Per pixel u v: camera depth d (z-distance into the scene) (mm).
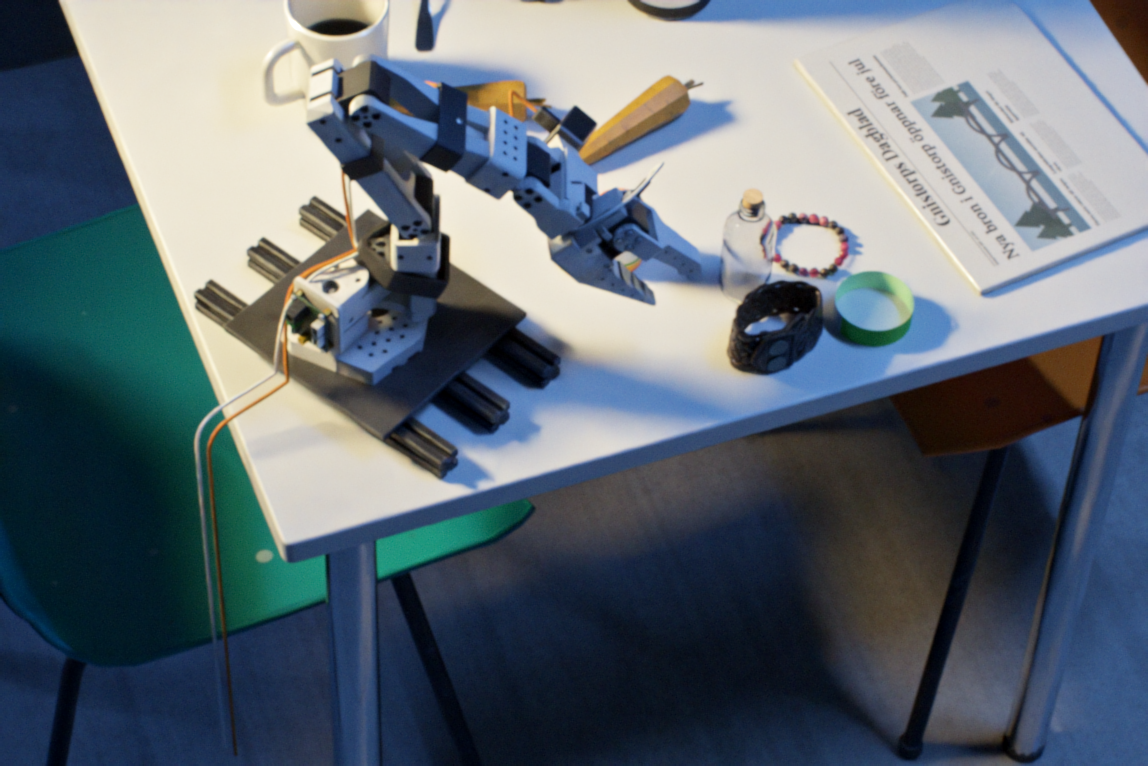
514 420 2355
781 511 3233
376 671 2535
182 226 2466
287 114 2546
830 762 3042
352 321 2315
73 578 2584
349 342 2335
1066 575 2820
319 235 2457
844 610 3157
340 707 2561
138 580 2586
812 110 2569
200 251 2450
